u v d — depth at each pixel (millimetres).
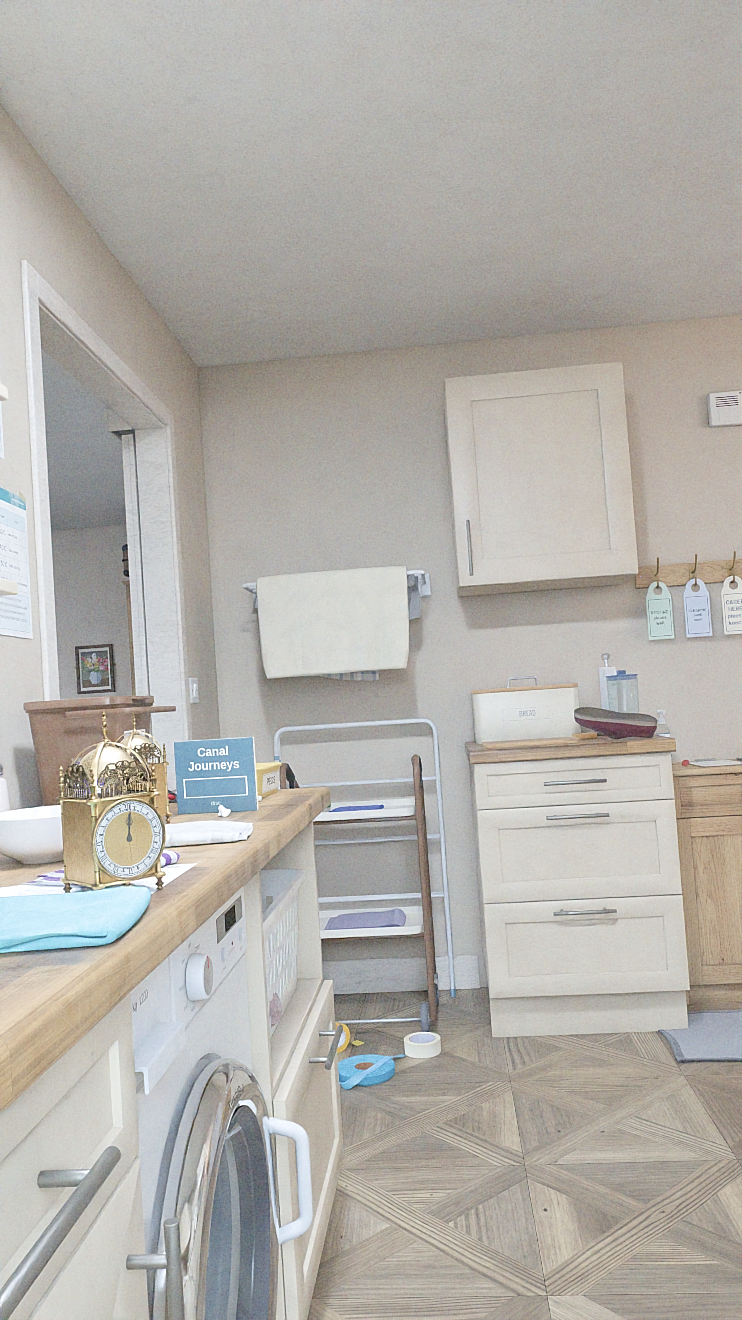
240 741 1616
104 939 716
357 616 3190
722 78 2103
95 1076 709
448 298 3169
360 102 2103
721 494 3464
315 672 3198
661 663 3461
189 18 1814
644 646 3468
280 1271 1377
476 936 3484
